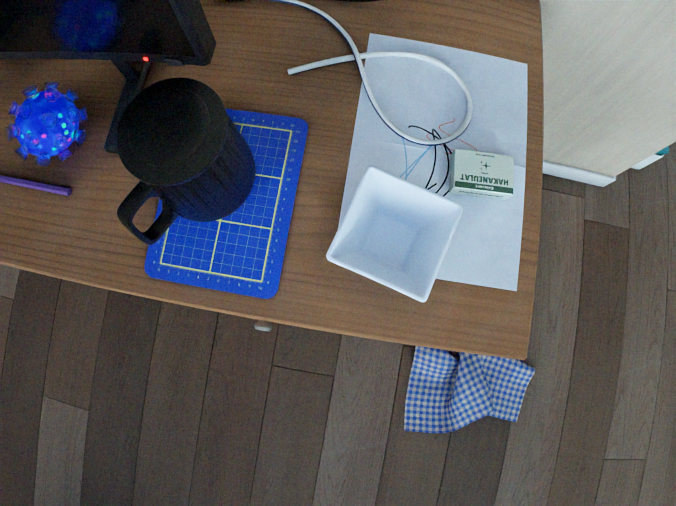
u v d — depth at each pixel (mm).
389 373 895
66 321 911
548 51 561
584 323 910
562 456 860
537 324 911
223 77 442
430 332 399
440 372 877
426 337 398
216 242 410
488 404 833
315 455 866
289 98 438
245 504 847
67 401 881
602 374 890
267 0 459
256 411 882
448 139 424
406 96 438
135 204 321
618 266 932
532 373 874
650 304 916
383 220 407
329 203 419
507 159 407
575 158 869
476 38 451
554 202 957
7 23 320
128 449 864
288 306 403
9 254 411
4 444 858
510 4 461
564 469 855
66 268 408
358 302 403
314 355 902
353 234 379
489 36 452
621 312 913
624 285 924
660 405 874
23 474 847
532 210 418
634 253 937
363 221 387
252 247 410
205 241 411
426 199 372
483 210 418
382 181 376
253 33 452
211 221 414
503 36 452
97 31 333
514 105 437
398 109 435
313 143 429
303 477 858
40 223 416
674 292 920
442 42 450
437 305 403
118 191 422
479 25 455
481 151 428
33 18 313
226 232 412
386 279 357
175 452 865
